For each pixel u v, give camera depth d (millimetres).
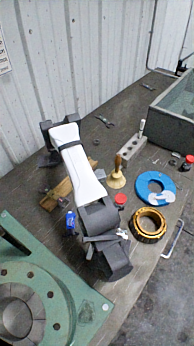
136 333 984
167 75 1357
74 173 347
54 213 635
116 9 848
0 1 424
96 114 1055
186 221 1504
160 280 1202
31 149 863
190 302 1096
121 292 475
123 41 1023
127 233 591
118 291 477
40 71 694
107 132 944
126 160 742
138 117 1041
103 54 963
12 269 361
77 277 478
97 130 954
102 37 859
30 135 816
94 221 320
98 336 401
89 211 328
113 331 409
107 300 442
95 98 1109
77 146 368
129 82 1384
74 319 362
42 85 737
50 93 796
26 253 490
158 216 589
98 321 407
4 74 558
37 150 901
